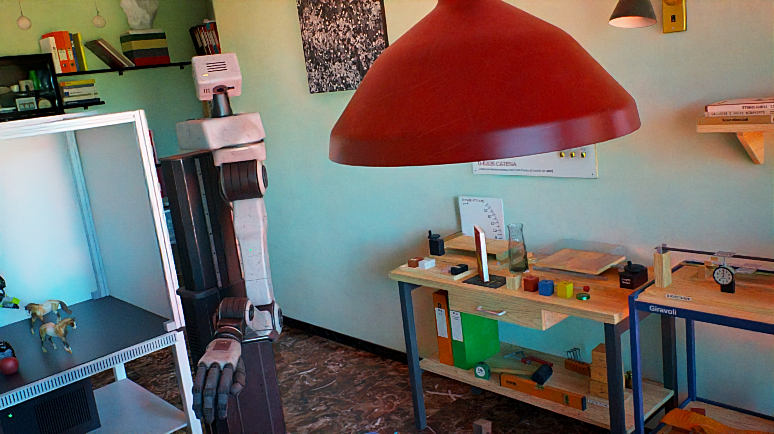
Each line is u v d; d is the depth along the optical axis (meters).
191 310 2.072
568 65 0.737
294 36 4.127
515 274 2.764
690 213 2.638
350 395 3.774
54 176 3.520
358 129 0.761
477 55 0.724
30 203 3.454
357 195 4.050
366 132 0.747
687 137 2.579
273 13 4.222
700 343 2.733
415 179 3.669
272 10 4.222
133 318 3.278
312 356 4.357
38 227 3.488
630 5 2.242
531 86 0.705
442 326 3.217
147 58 6.654
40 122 3.419
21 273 3.451
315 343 4.561
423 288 3.825
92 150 3.402
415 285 3.237
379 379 3.923
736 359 2.644
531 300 2.613
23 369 2.811
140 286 3.363
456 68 0.722
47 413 3.094
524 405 3.443
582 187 2.949
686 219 2.655
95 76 6.608
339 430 3.423
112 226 3.448
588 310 2.440
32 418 3.053
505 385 2.968
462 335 3.144
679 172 2.632
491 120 0.686
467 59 0.724
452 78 0.718
